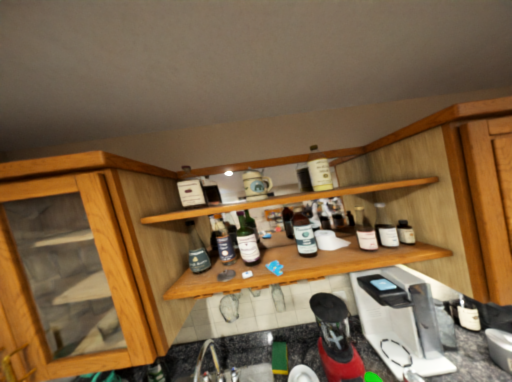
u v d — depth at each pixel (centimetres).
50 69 33.4
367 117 68.8
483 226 38.7
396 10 31.3
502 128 37.2
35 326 36.4
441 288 72.1
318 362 60.2
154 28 28.5
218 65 38.2
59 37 27.9
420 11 32.2
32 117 47.2
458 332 63.9
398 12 31.8
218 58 36.4
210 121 64.2
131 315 36.5
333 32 34.0
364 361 58.3
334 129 68.6
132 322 36.6
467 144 37.9
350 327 70.4
